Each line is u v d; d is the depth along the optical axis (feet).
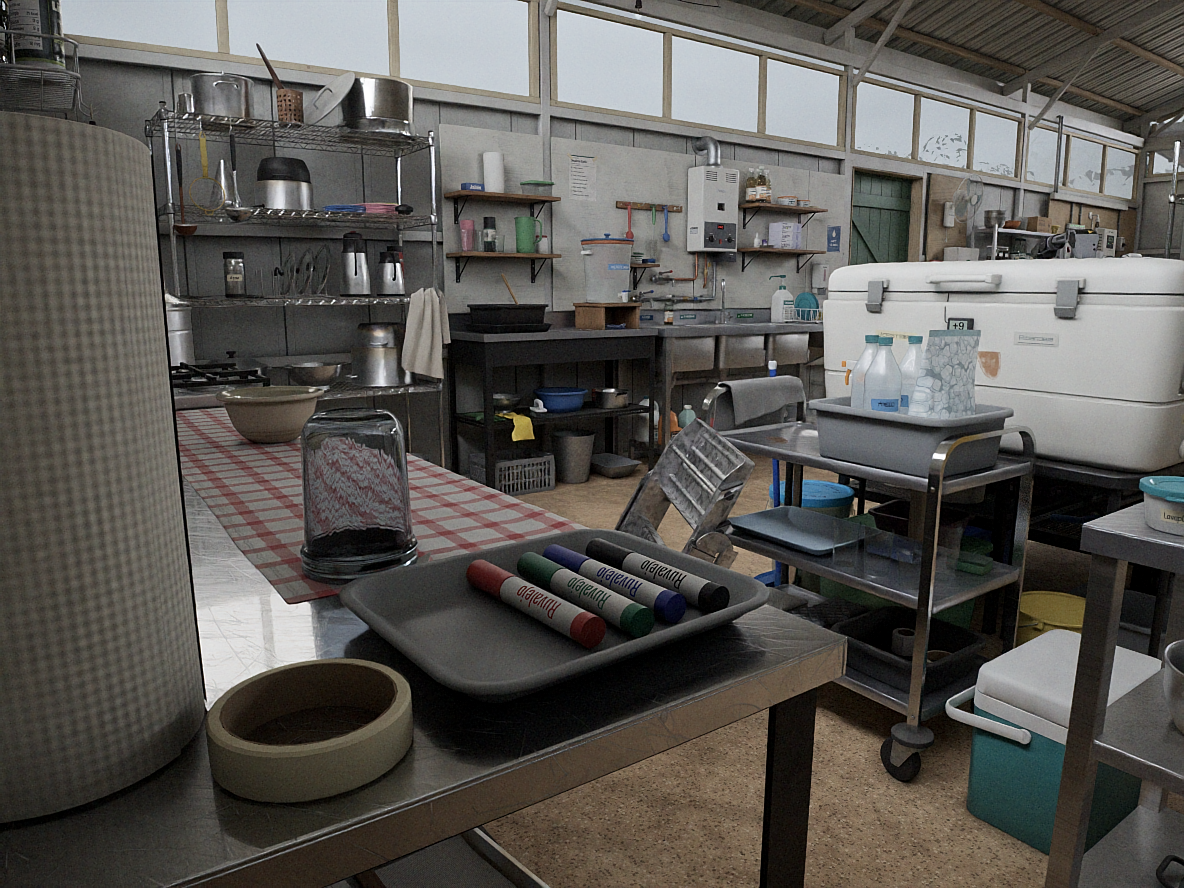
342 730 1.287
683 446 7.458
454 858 2.971
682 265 17.830
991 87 25.152
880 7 19.134
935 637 6.899
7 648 0.997
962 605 9.455
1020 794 5.270
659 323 17.712
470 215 14.788
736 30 17.728
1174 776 3.572
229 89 11.129
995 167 24.651
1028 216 26.202
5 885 0.923
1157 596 6.977
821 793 5.890
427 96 14.019
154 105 11.808
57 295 0.982
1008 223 24.122
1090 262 6.036
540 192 15.538
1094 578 3.781
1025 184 25.518
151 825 1.043
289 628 1.684
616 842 5.372
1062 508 8.872
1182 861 4.194
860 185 21.500
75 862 0.967
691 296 18.116
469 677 1.450
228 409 3.677
